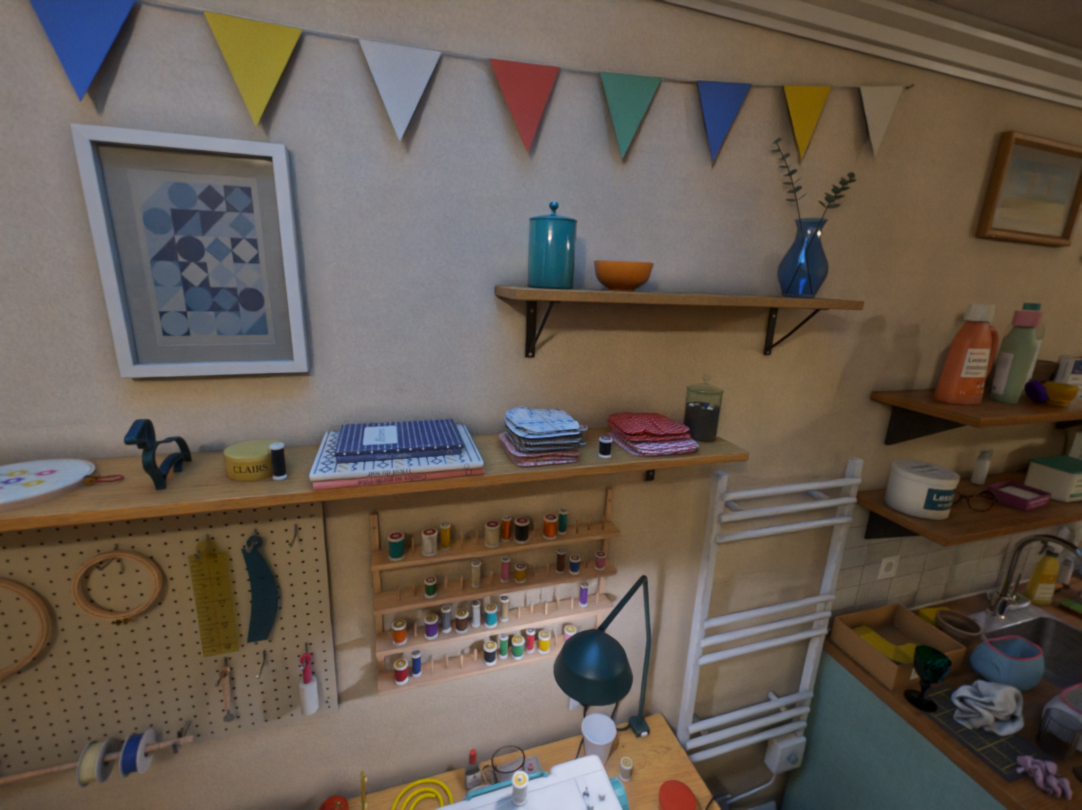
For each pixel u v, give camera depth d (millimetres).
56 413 800
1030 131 1332
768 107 1066
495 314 990
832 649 1520
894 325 1353
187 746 1013
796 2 992
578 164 967
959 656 1418
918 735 1276
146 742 918
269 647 997
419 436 865
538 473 865
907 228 1280
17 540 812
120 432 835
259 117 761
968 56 1166
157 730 967
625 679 848
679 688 1448
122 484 739
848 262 1246
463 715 1220
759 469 1328
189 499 702
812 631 1451
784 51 1045
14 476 725
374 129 842
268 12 757
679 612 1369
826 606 1453
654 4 937
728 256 1129
